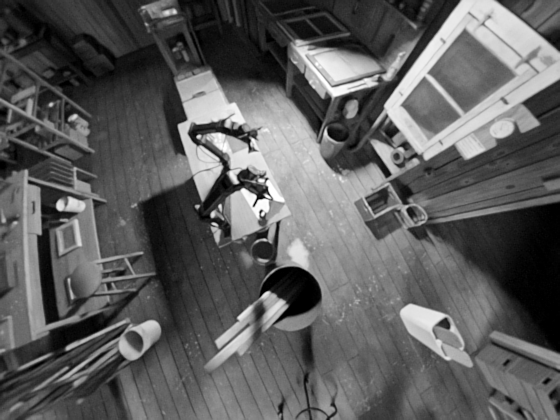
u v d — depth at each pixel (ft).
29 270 3.370
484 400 4.830
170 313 5.585
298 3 5.900
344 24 5.495
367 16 4.638
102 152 7.225
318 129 7.554
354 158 7.202
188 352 5.278
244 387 5.034
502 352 4.792
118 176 6.903
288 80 7.075
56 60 7.680
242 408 4.861
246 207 4.019
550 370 3.779
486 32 2.286
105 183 6.816
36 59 7.200
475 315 5.592
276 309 4.121
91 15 6.954
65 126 6.929
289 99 8.006
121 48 8.757
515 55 2.123
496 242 6.320
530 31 1.879
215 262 6.069
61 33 6.928
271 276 5.938
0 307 2.973
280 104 7.918
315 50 5.070
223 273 5.977
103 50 8.122
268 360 5.268
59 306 4.878
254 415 4.811
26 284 3.150
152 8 5.978
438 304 5.717
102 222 6.374
